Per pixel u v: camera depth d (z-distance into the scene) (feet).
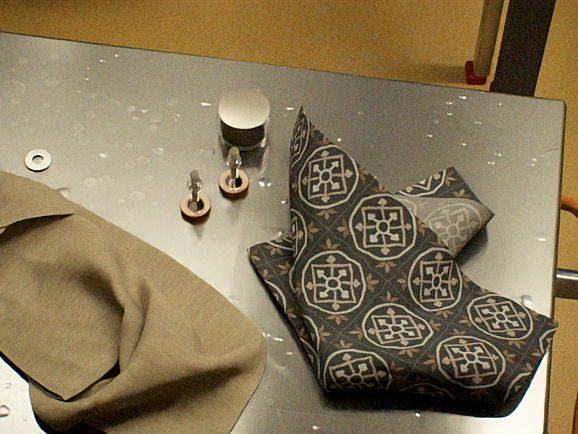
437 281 3.249
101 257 3.191
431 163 3.452
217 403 3.137
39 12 7.322
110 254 3.225
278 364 3.191
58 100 3.518
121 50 3.593
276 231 3.353
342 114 3.514
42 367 3.149
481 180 3.432
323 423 3.126
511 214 3.388
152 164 3.435
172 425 3.105
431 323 3.187
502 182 3.430
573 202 3.764
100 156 3.443
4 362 3.180
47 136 3.467
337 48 7.250
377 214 3.244
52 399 3.103
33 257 3.280
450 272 3.267
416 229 3.242
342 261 3.219
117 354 3.152
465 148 3.474
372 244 3.230
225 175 3.403
